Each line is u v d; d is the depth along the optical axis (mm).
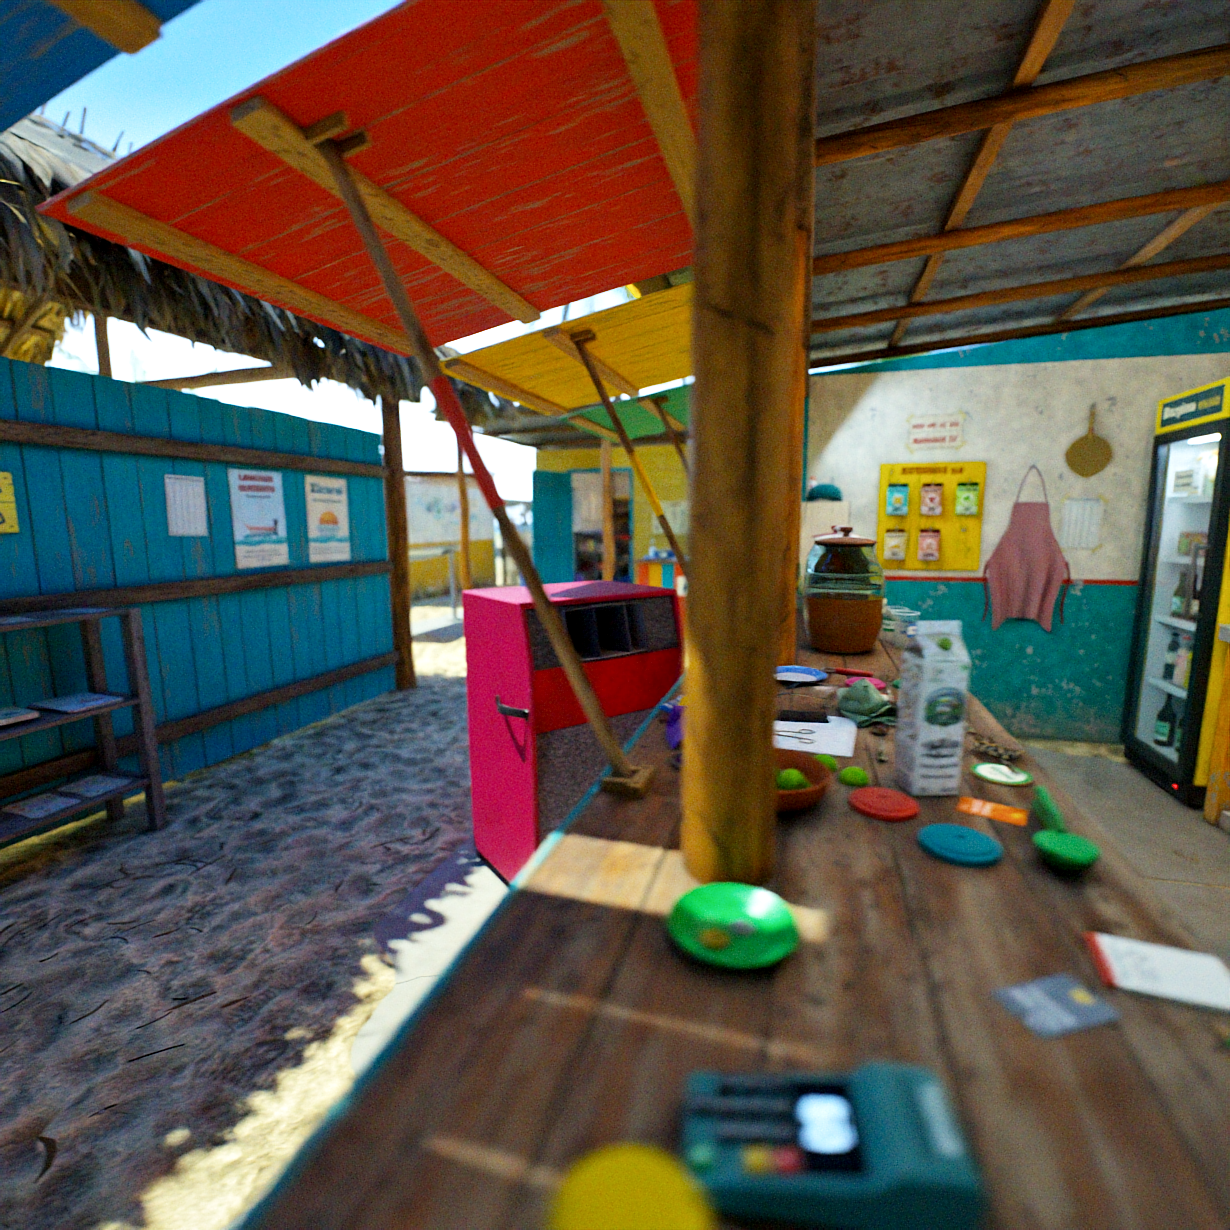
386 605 4699
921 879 715
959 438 3612
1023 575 3568
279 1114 1361
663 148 1128
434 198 1188
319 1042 1559
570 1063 474
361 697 4465
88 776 2650
